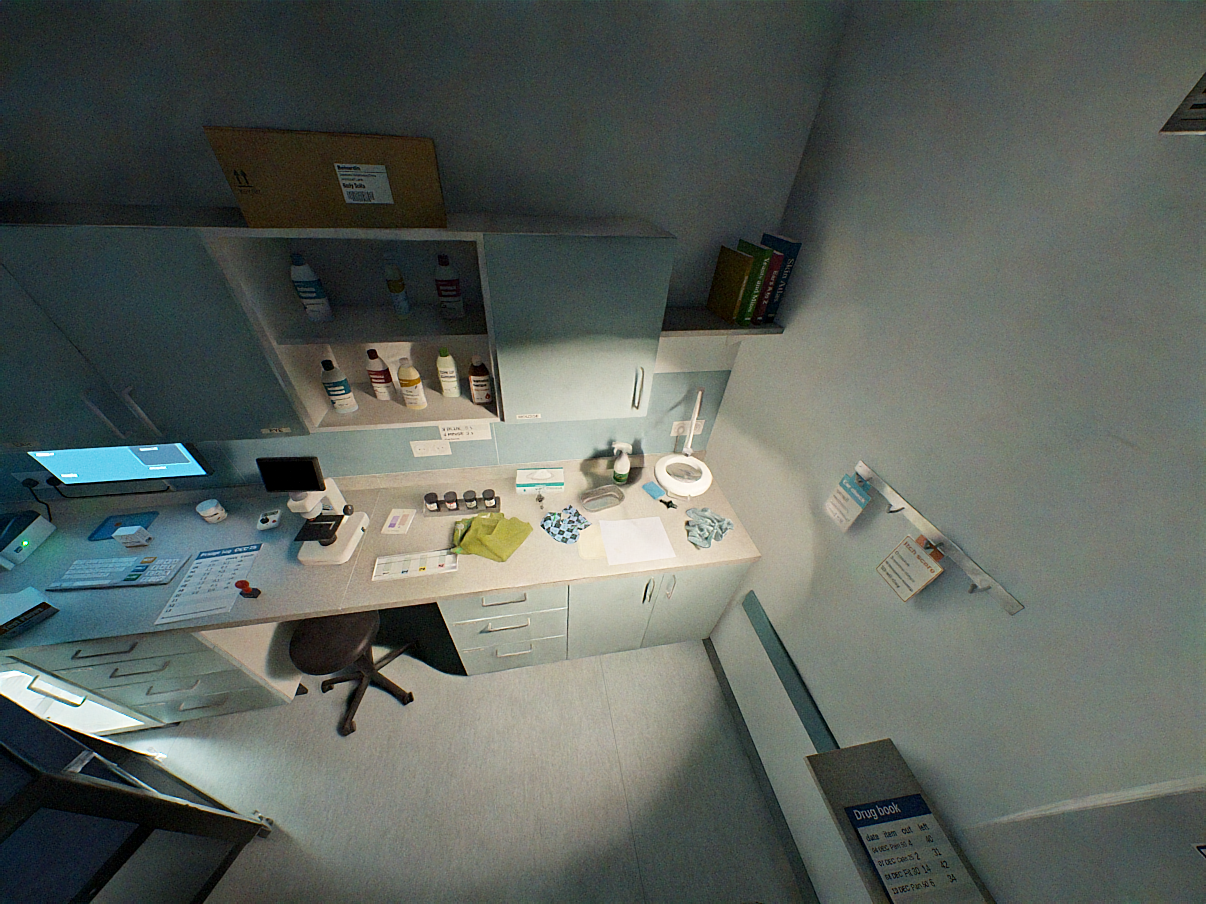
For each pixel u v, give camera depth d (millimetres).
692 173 1152
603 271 994
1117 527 594
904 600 916
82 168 935
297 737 1729
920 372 870
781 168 1182
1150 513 561
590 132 1050
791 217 1232
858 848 849
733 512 1704
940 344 824
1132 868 463
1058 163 628
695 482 1246
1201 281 505
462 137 1013
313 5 832
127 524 1505
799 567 1318
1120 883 474
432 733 1762
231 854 1313
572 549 1511
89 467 1362
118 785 969
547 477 1739
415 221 900
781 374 1335
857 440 1049
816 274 1148
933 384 844
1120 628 599
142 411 1006
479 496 1712
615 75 984
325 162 793
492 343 1090
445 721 1801
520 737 1765
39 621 1203
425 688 1904
